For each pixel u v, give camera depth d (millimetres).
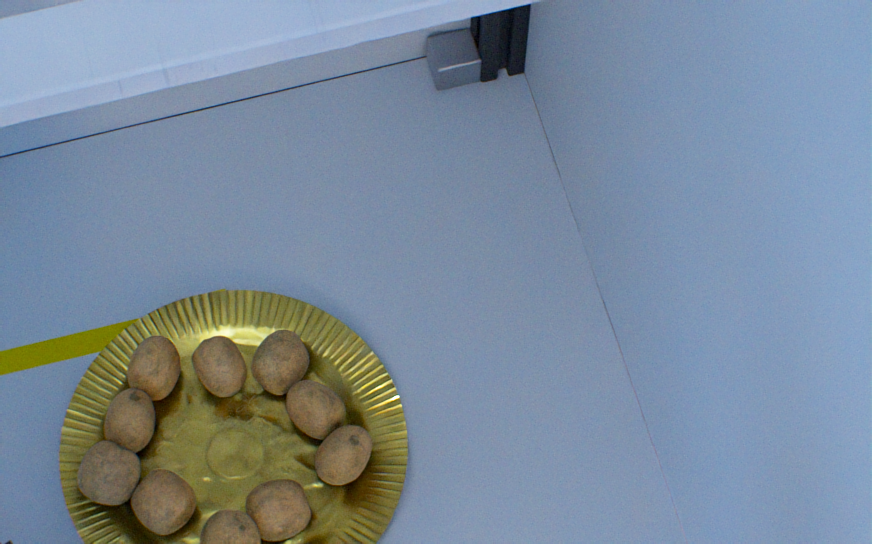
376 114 1851
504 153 1836
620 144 1579
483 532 1686
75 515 1672
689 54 1334
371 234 1800
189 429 1719
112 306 1767
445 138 1841
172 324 1748
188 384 1736
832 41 1068
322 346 1745
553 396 1738
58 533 1680
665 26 1374
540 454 1715
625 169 1583
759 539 1456
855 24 1030
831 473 1251
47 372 1740
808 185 1163
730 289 1374
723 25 1247
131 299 1770
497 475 1707
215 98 1841
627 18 1466
